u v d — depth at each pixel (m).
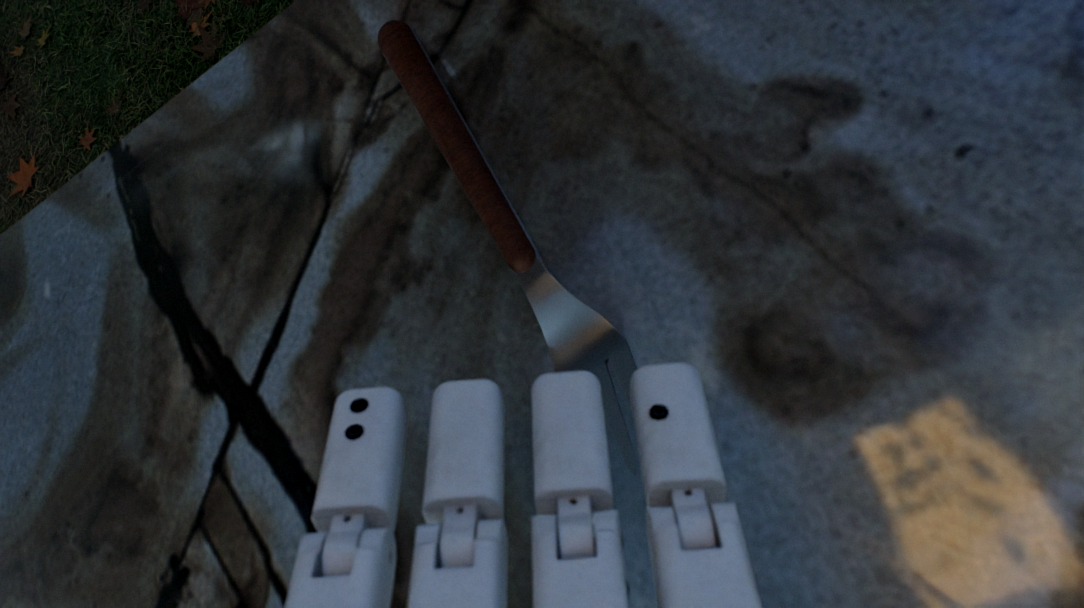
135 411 0.330
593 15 0.277
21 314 0.376
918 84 0.225
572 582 0.123
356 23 0.325
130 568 0.312
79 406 0.345
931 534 0.200
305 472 0.286
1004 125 0.214
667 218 0.249
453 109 0.279
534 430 0.149
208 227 0.335
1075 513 0.189
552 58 0.280
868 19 0.236
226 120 0.345
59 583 0.327
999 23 0.220
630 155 0.259
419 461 0.267
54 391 0.354
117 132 1.712
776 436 0.221
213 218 0.335
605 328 0.247
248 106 0.341
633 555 0.230
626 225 0.254
